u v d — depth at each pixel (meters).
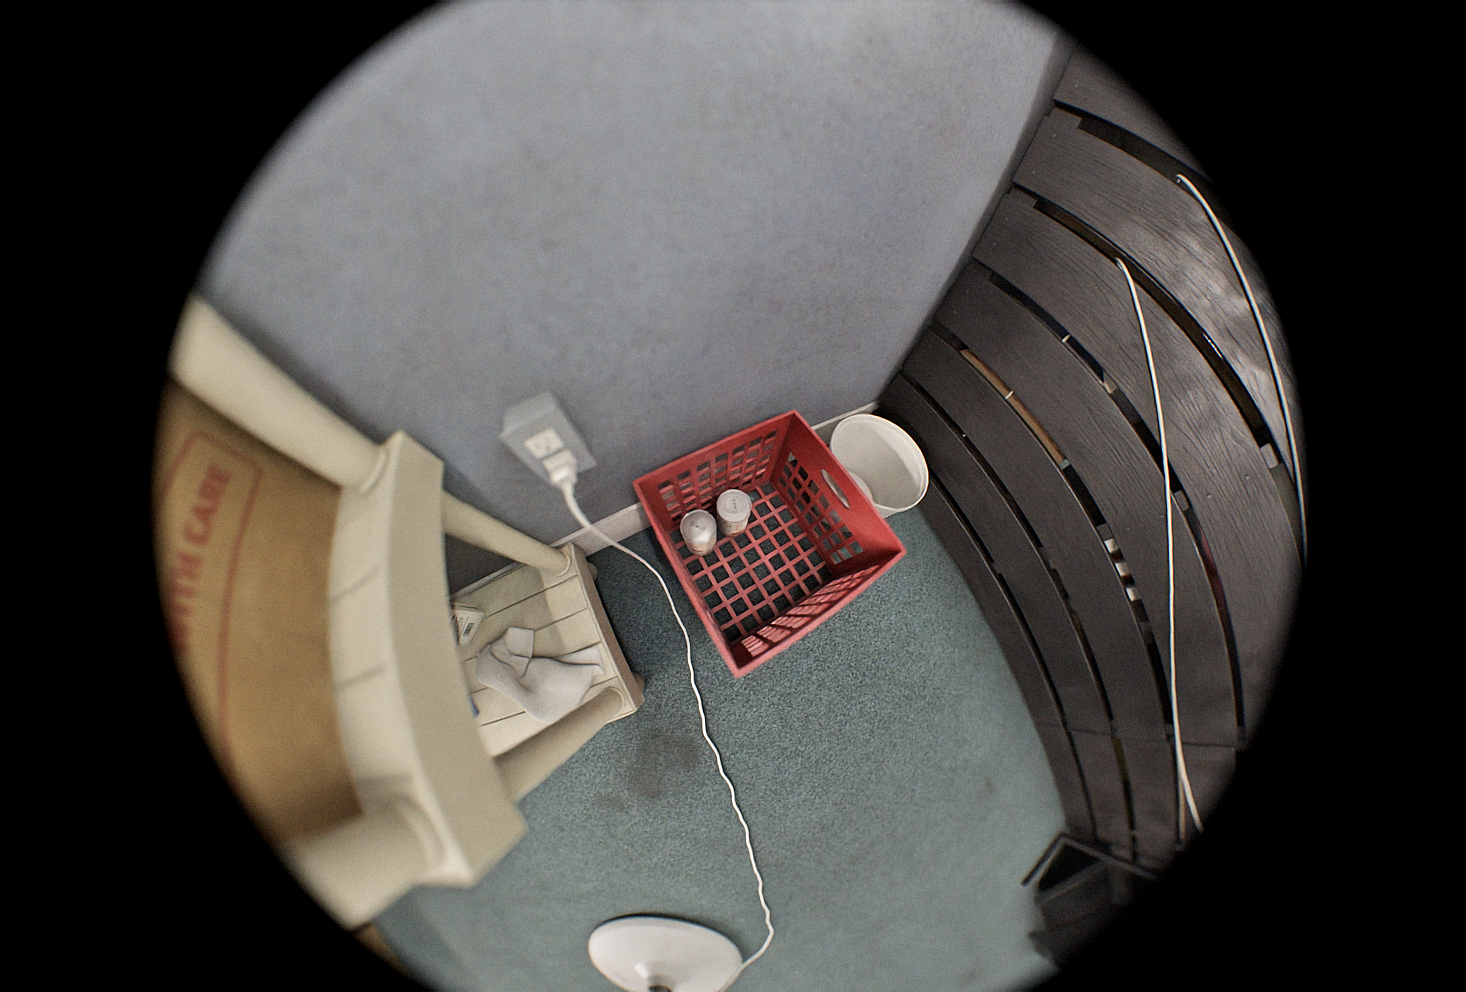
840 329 0.397
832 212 0.207
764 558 0.650
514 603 0.451
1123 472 0.209
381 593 0.101
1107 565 0.256
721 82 0.076
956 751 0.442
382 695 0.075
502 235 0.115
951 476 0.580
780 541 0.681
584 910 0.223
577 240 0.149
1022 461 0.393
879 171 0.166
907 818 0.371
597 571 0.624
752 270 0.247
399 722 0.072
